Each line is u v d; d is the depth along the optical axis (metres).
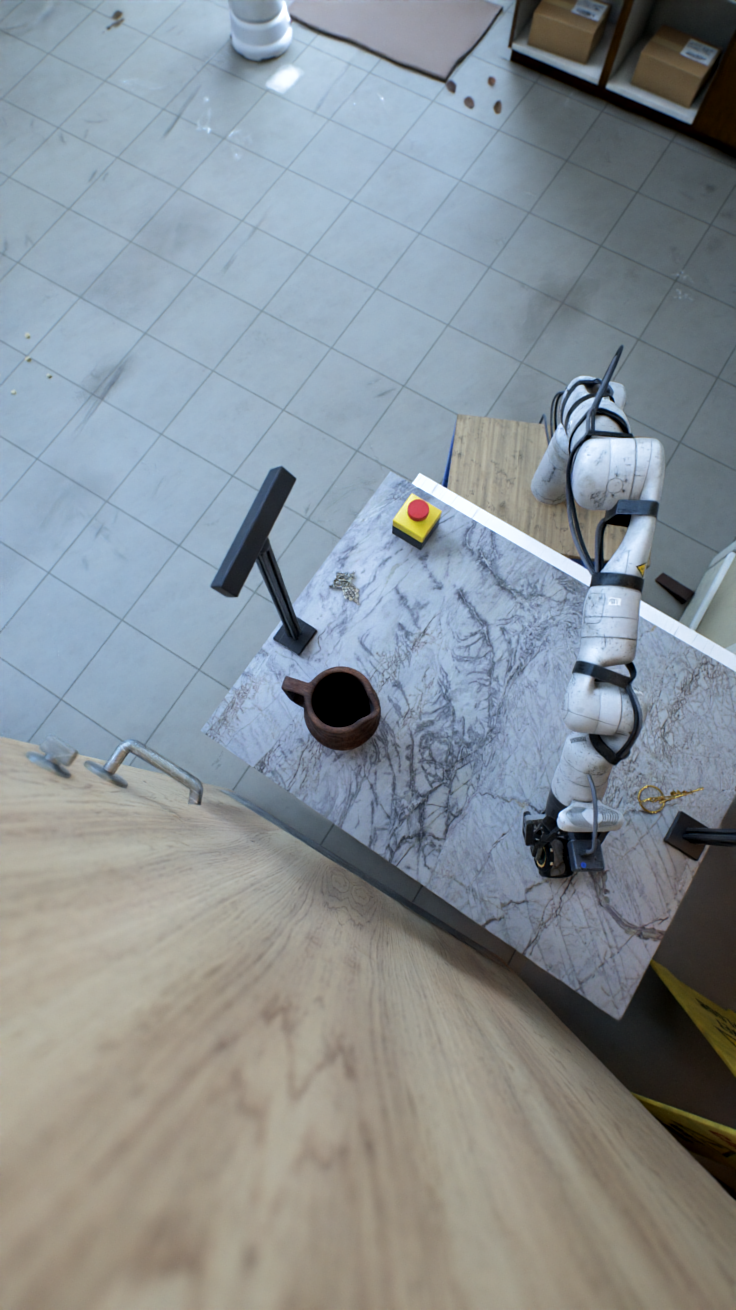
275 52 2.503
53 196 2.360
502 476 1.427
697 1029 1.618
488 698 1.102
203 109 2.461
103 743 1.829
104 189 2.365
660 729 1.084
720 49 2.244
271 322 2.199
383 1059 0.407
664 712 1.091
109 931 0.348
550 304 2.201
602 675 0.776
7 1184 0.160
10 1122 0.180
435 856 1.036
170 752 1.820
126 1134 0.203
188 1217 0.184
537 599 1.147
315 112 2.449
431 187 2.344
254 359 2.161
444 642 1.129
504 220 2.299
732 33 2.269
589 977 0.986
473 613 1.142
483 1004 0.821
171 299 2.231
